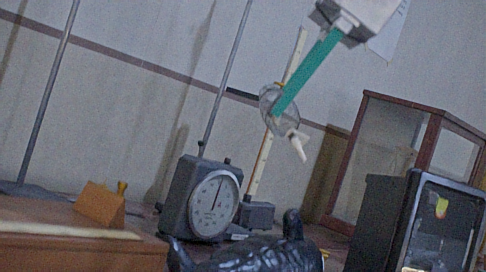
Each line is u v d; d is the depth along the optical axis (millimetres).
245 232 1510
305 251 1122
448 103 2923
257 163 1521
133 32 1456
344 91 2209
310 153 2148
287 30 1881
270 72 1872
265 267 1023
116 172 1527
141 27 1470
